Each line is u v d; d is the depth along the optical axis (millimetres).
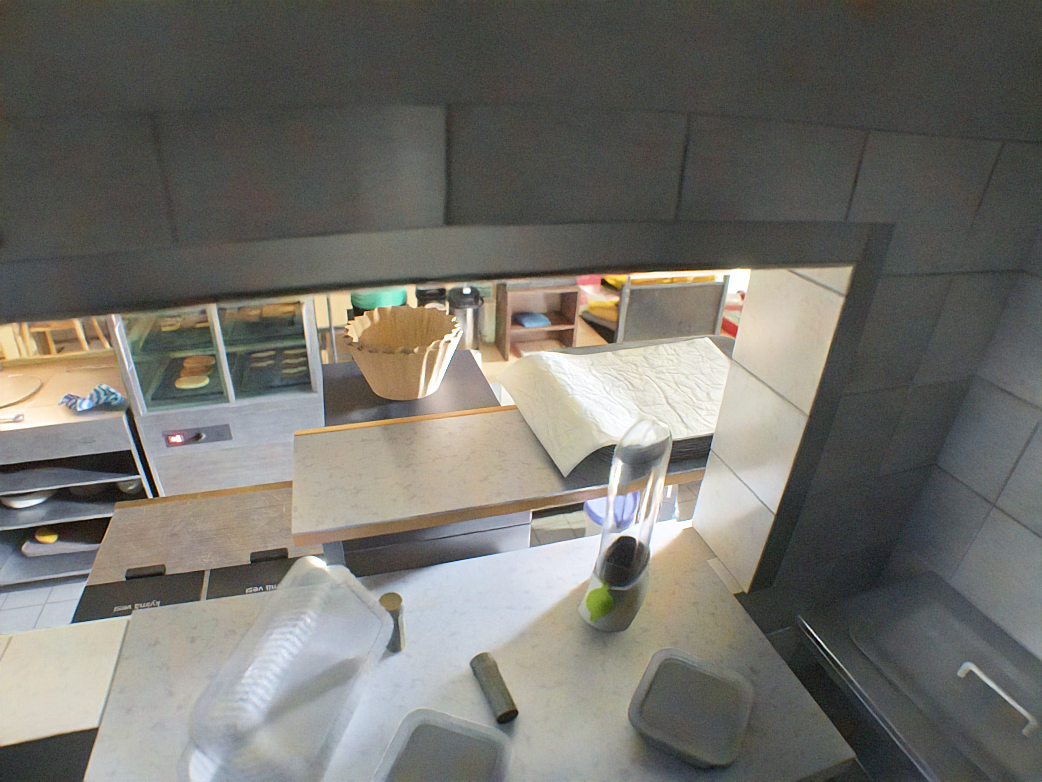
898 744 609
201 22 337
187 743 590
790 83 467
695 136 468
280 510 1170
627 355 1115
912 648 696
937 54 491
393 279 454
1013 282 676
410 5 366
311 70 369
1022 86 535
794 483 725
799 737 621
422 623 758
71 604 2480
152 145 362
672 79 439
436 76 394
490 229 456
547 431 901
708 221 507
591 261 494
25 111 331
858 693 663
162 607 749
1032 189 608
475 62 396
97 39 325
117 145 355
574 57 412
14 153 339
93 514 2425
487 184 442
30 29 313
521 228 463
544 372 1011
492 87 408
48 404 2264
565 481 849
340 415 991
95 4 316
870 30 462
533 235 469
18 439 2123
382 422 965
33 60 320
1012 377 696
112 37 326
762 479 763
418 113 403
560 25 398
